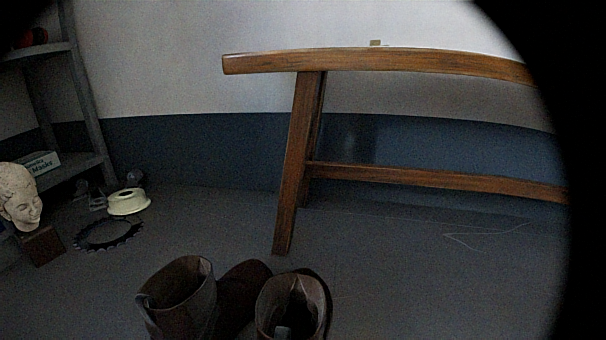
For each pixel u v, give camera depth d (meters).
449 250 0.626
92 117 0.960
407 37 0.602
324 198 0.894
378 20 0.602
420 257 0.613
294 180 0.561
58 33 0.859
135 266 0.648
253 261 0.552
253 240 0.712
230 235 0.739
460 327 0.444
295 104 0.501
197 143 0.945
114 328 0.492
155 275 0.344
